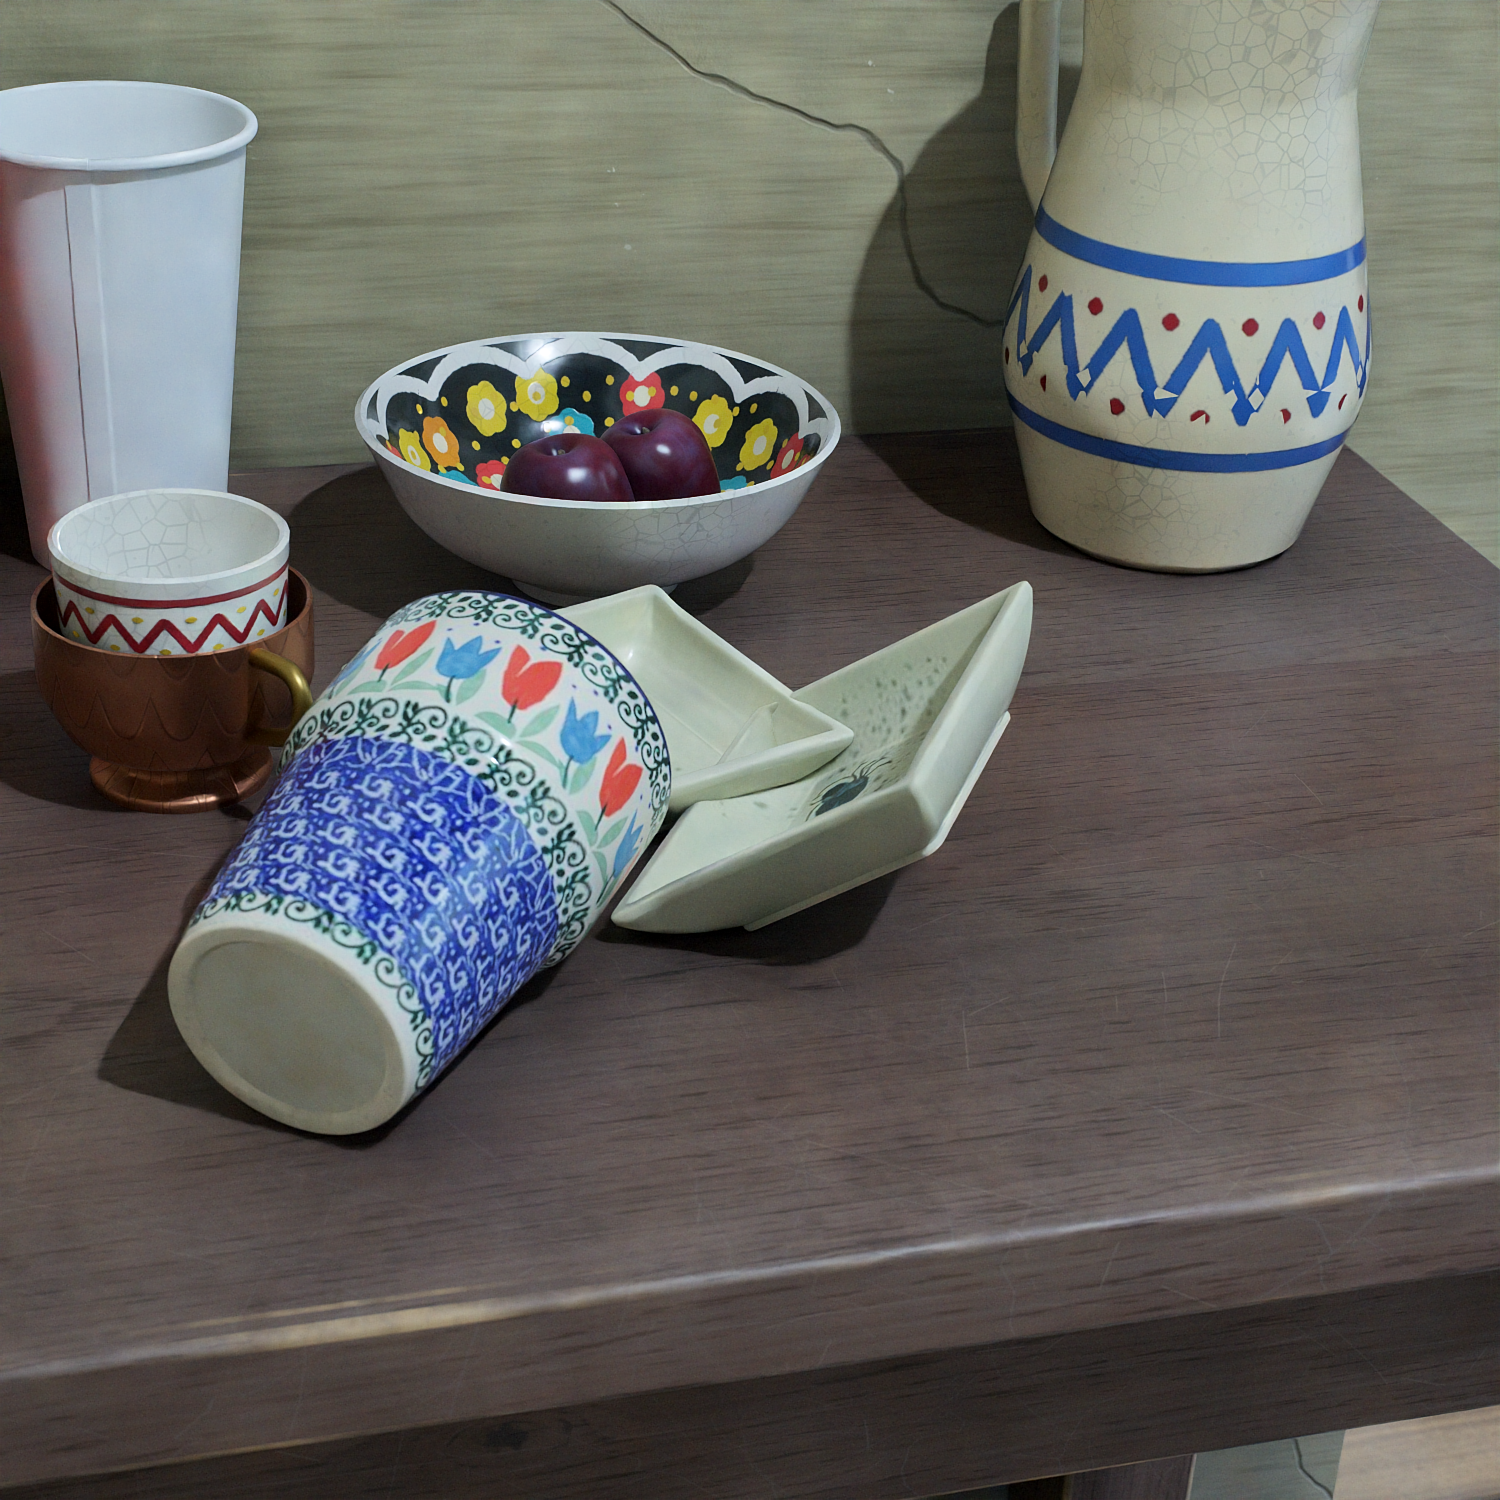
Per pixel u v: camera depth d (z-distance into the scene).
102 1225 0.586
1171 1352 0.682
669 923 0.689
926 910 0.717
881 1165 0.618
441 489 0.814
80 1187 0.597
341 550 0.899
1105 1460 0.694
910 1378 0.663
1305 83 0.841
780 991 0.679
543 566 0.824
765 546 0.919
